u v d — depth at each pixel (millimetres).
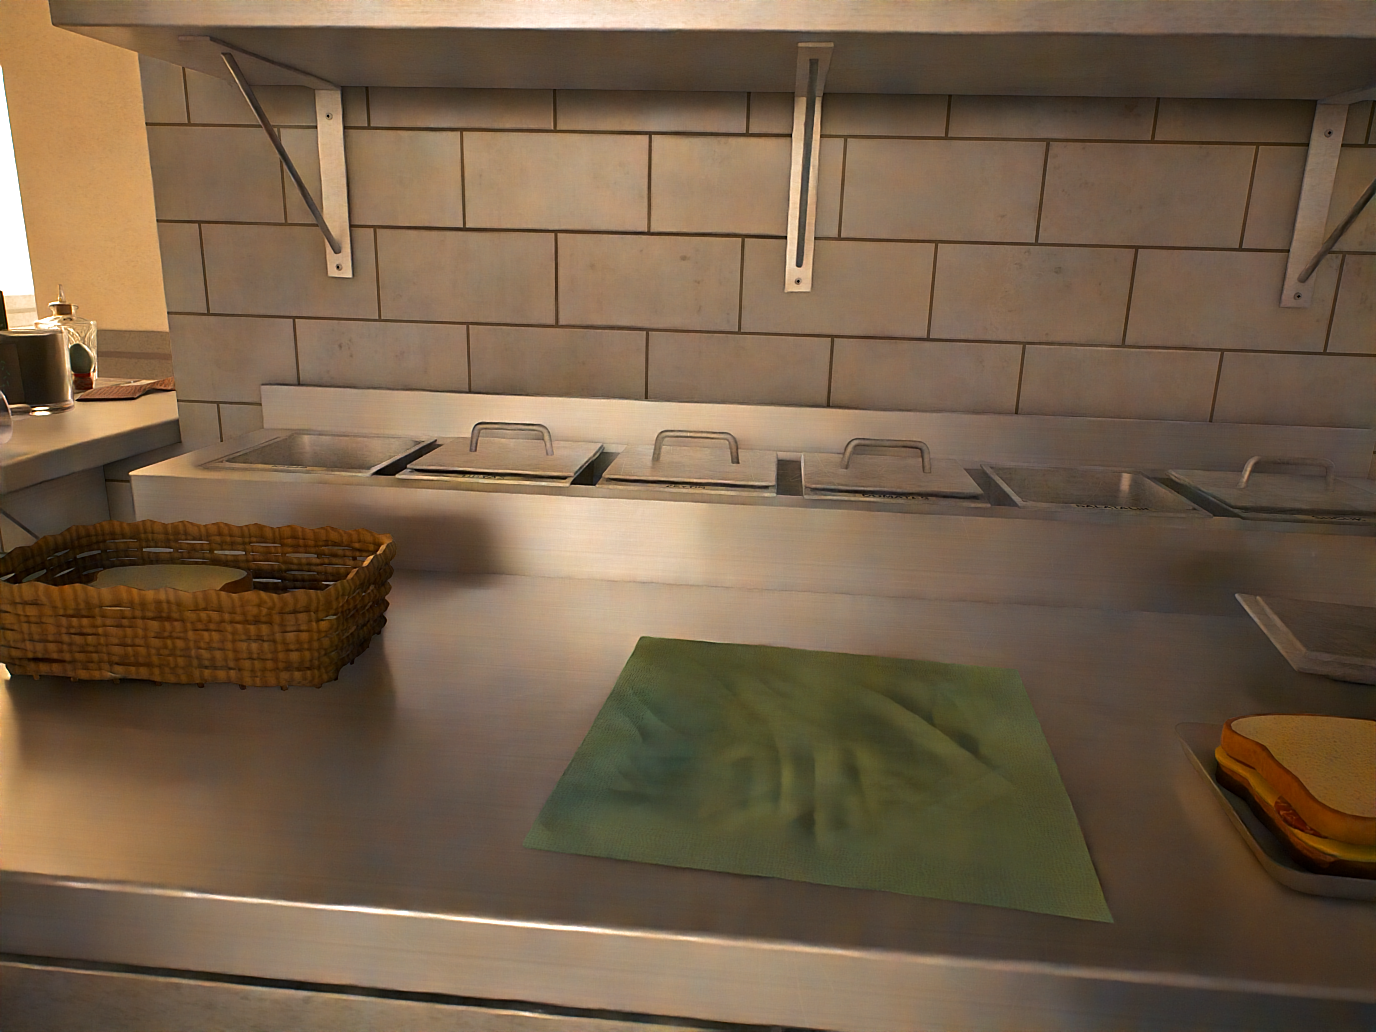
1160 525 794
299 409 1089
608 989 421
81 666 622
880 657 699
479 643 706
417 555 864
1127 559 804
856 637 737
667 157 995
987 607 809
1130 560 804
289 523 867
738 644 715
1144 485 955
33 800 494
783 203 995
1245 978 394
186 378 1107
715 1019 420
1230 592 803
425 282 1052
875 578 829
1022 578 816
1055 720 612
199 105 1026
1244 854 478
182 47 825
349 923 425
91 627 606
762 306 1024
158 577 696
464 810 496
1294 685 674
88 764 529
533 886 438
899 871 453
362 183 1031
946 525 811
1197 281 977
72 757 536
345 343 1078
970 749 571
